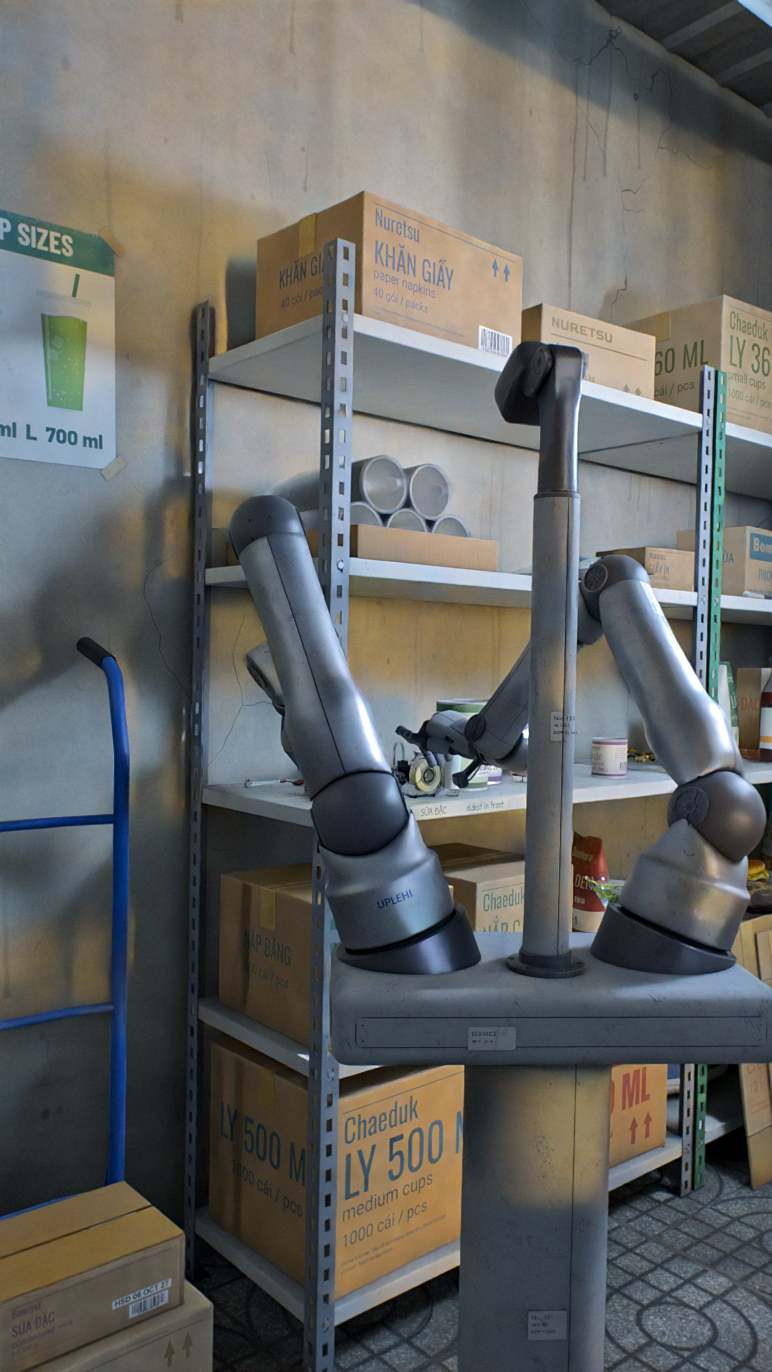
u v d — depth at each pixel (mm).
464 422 2263
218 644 2018
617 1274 2016
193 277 1957
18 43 1735
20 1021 1598
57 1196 1847
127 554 1891
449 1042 1096
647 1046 1111
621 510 2799
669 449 2499
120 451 1875
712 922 1194
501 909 1968
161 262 1914
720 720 1282
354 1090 1744
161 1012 1966
